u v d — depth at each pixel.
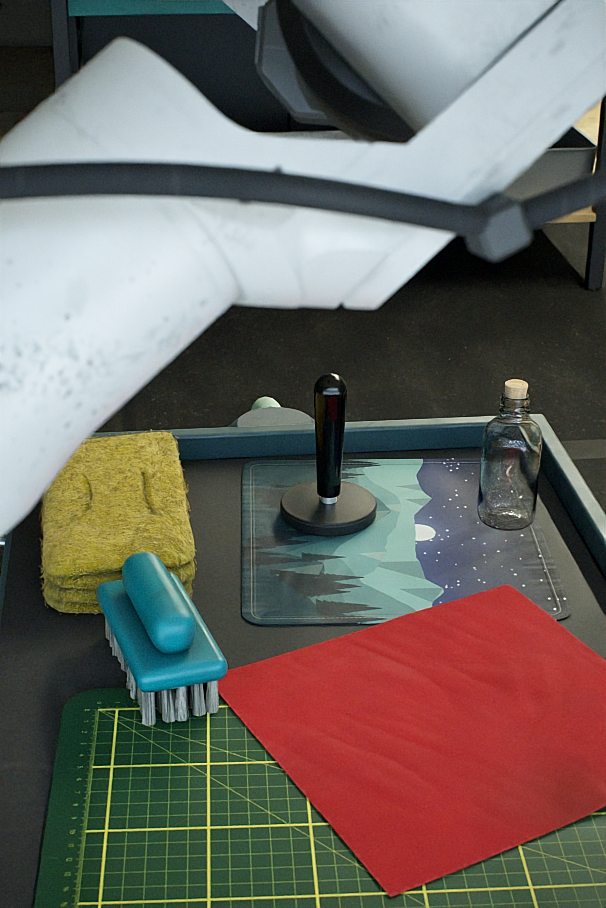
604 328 3.718
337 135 4.138
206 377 3.413
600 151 3.803
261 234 0.322
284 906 0.664
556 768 0.752
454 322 3.747
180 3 3.513
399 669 0.835
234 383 3.382
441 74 0.344
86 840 0.703
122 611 0.824
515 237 0.327
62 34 3.513
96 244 0.317
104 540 0.903
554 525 0.995
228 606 0.900
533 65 0.330
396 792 0.736
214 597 0.909
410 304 3.864
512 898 0.669
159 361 0.341
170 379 3.401
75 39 4.130
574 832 0.711
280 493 1.032
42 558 0.892
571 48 0.332
